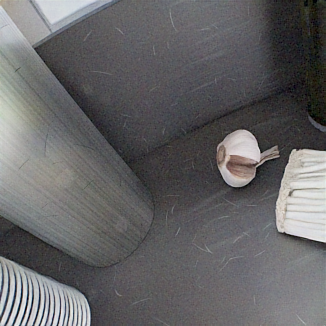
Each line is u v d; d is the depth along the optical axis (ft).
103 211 0.767
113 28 0.757
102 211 0.764
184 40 0.878
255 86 1.137
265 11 0.895
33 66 0.508
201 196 1.005
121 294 0.871
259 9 0.882
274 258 0.828
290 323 0.723
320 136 1.032
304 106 1.135
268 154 0.986
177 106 1.073
